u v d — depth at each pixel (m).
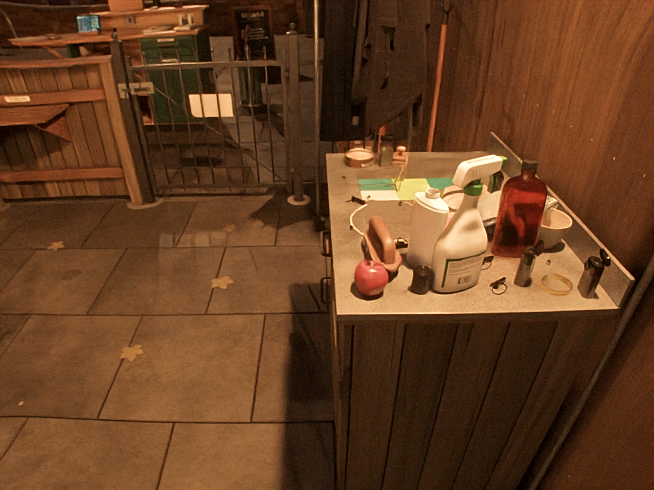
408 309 0.831
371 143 3.633
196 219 2.895
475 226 0.801
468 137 1.825
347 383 0.969
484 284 0.891
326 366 1.833
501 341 0.893
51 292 2.266
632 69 0.847
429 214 0.847
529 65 1.267
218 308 2.149
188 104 4.215
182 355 1.895
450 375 0.951
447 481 1.209
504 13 1.419
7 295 2.244
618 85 0.881
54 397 1.697
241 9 6.461
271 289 2.267
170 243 2.653
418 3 1.429
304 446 1.531
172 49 3.923
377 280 0.831
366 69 1.577
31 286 2.310
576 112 1.036
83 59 2.524
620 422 0.888
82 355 1.894
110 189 3.074
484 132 1.659
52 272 2.417
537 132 1.248
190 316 2.104
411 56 1.505
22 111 2.584
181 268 2.434
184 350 1.920
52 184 3.045
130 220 2.896
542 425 1.066
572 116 1.053
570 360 0.931
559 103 1.115
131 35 3.841
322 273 2.376
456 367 0.936
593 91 0.968
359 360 0.923
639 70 0.821
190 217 2.929
